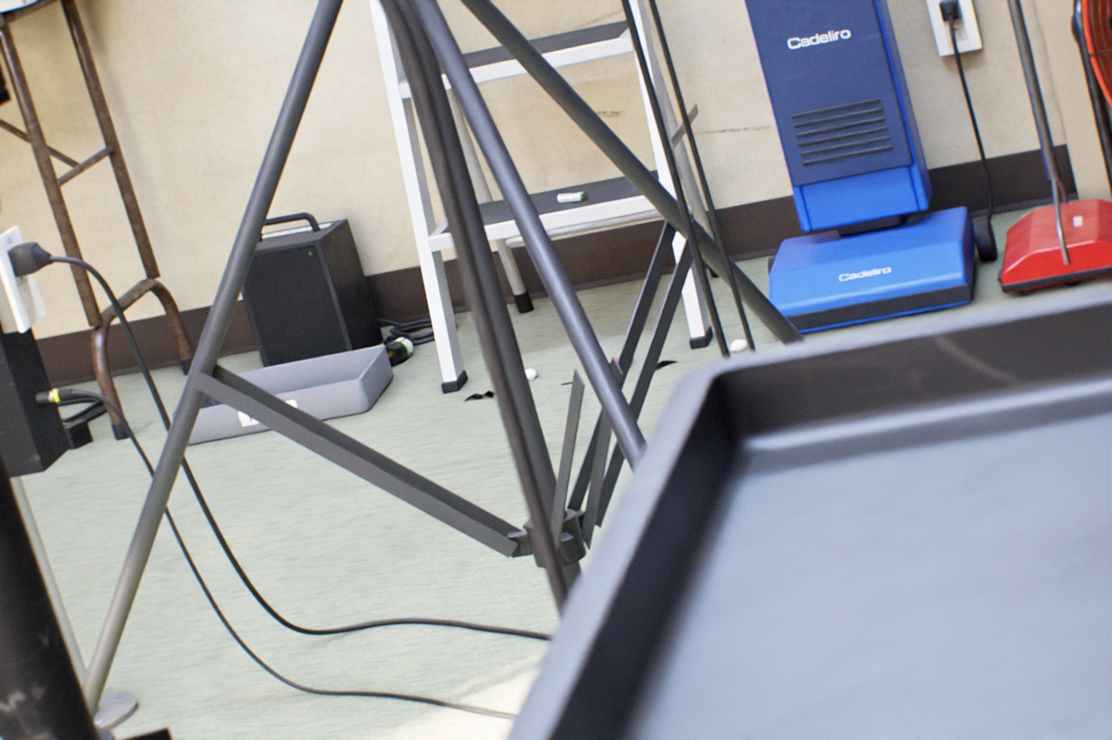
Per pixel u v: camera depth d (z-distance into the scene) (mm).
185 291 5014
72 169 4630
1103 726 628
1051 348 871
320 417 4413
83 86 4923
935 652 695
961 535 773
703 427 857
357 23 4792
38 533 3247
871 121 4257
